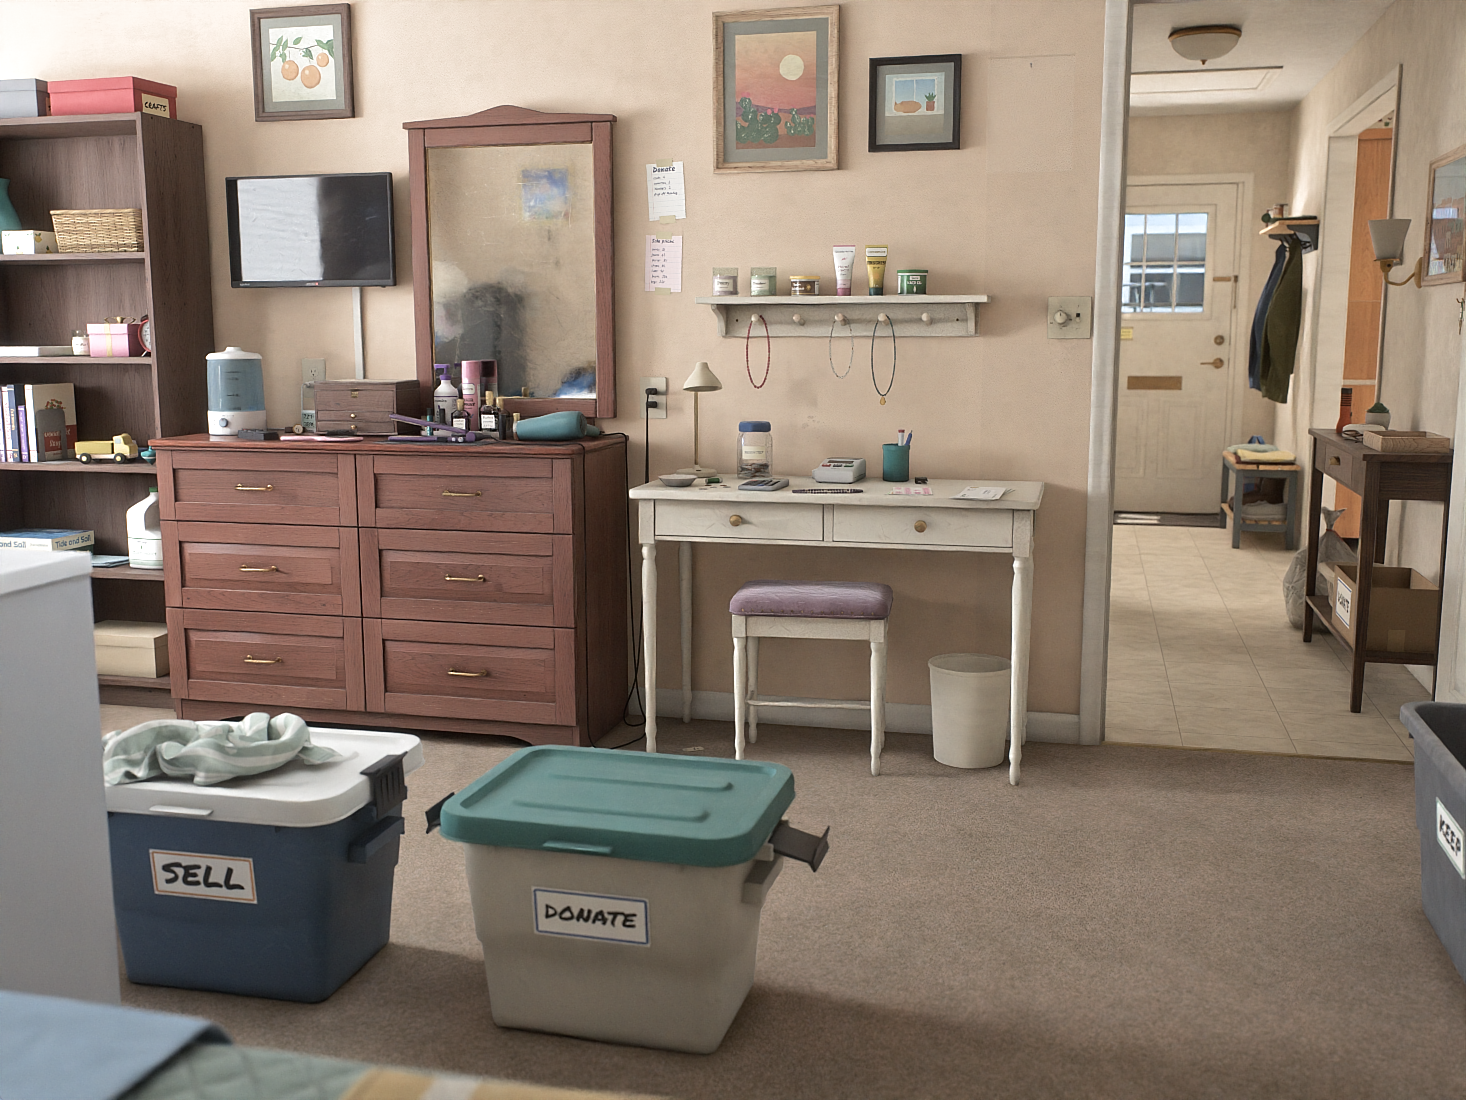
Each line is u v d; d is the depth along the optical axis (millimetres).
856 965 2636
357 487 3943
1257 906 2900
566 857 2273
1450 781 2450
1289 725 4213
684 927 2247
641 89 4066
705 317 4119
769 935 2767
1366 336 7236
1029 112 3817
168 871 2473
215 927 2488
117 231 4246
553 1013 2359
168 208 4250
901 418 4024
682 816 2292
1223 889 2988
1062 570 3977
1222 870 3092
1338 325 7114
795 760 3883
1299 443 7638
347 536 3973
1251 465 7466
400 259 4325
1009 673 3802
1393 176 5458
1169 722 4247
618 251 4154
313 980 2471
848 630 3697
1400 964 2635
